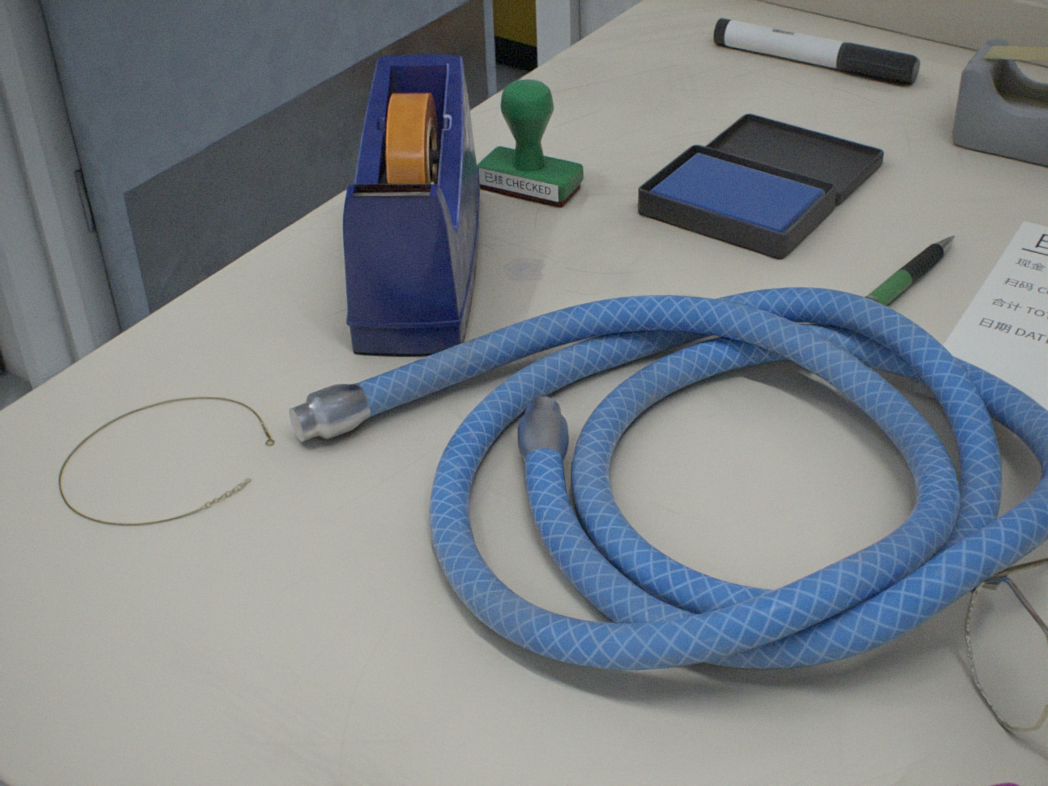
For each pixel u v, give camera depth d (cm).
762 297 67.1
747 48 95.1
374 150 71.1
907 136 85.6
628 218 79.2
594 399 66.6
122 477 63.3
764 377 67.4
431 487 62.1
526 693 52.9
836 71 92.8
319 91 218.5
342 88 222.6
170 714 52.6
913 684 52.6
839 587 50.2
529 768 50.2
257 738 51.6
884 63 90.4
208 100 200.5
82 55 180.3
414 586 57.4
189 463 63.9
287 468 63.4
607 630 51.2
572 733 51.4
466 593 55.1
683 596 54.8
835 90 90.6
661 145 85.7
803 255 75.6
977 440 59.7
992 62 82.1
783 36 93.5
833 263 74.9
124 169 192.3
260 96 208.7
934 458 57.6
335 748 51.2
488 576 55.2
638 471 62.5
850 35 97.0
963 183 81.0
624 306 66.7
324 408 63.4
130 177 193.6
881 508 60.1
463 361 66.2
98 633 56.0
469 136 74.8
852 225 77.8
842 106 88.9
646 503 60.8
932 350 62.7
